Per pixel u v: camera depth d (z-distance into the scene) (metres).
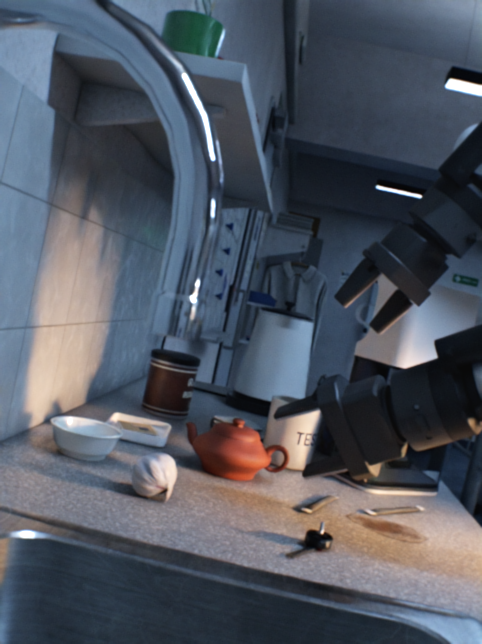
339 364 7.806
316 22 4.681
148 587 0.559
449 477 5.891
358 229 7.772
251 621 0.553
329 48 4.875
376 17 4.381
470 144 0.789
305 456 1.010
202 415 1.292
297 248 5.152
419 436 0.693
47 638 0.561
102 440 0.814
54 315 0.912
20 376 0.834
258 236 4.376
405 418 0.691
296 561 0.637
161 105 0.314
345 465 0.760
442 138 4.832
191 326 0.314
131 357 1.446
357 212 7.745
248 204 1.609
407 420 0.690
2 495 0.636
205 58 0.720
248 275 4.260
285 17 3.044
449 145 4.830
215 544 0.638
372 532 0.778
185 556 0.584
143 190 1.236
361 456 0.737
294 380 1.451
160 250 1.501
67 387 1.039
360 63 4.862
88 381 1.151
